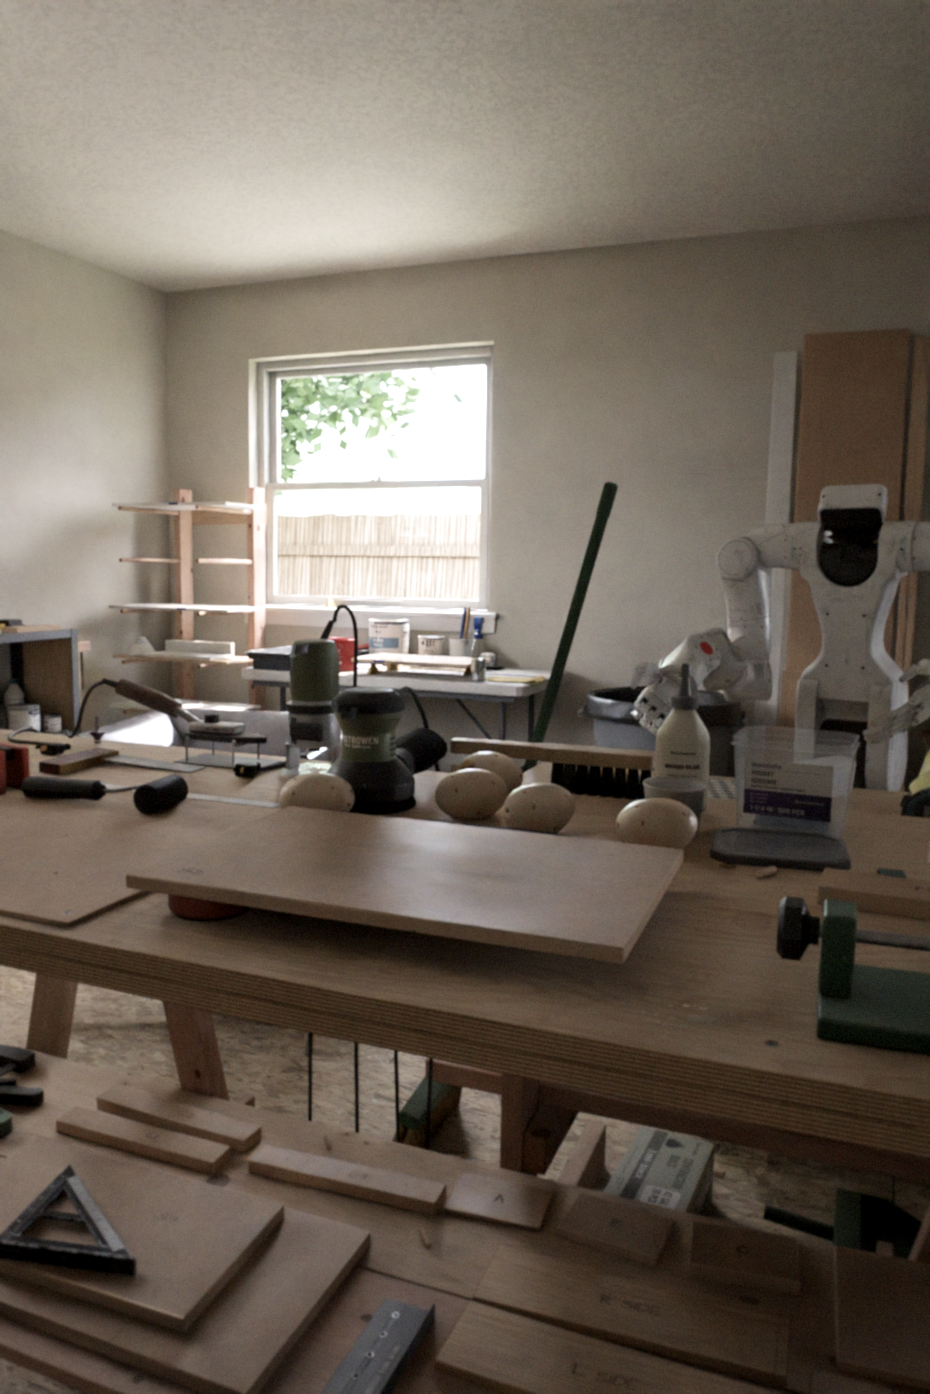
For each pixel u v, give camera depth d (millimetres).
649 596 4080
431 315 4294
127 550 4644
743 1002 725
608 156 3115
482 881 877
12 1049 1697
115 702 4630
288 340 4560
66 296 4193
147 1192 1300
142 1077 2296
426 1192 1343
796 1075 620
